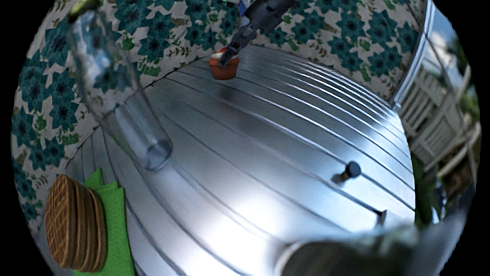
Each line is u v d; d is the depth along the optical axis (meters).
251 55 0.528
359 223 0.136
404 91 0.276
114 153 0.211
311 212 0.163
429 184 0.406
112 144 0.226
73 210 0.057
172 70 0.451
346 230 0.137
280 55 0.547
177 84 0.372
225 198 0.175
